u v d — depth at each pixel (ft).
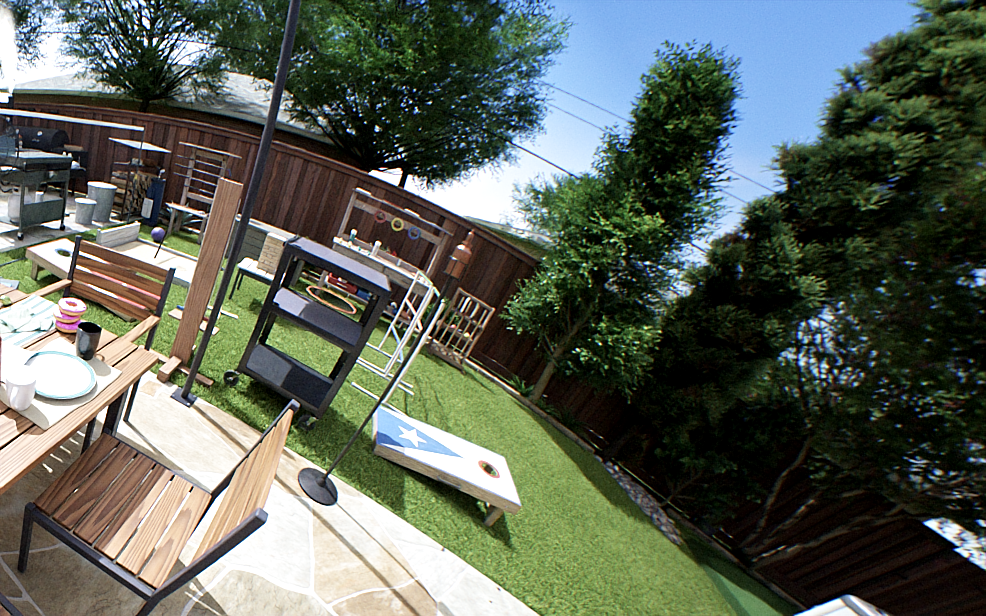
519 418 9.105
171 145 19.886
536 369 10.419
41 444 3.290
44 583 4.801
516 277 9.976
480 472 5.575
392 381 4.620
